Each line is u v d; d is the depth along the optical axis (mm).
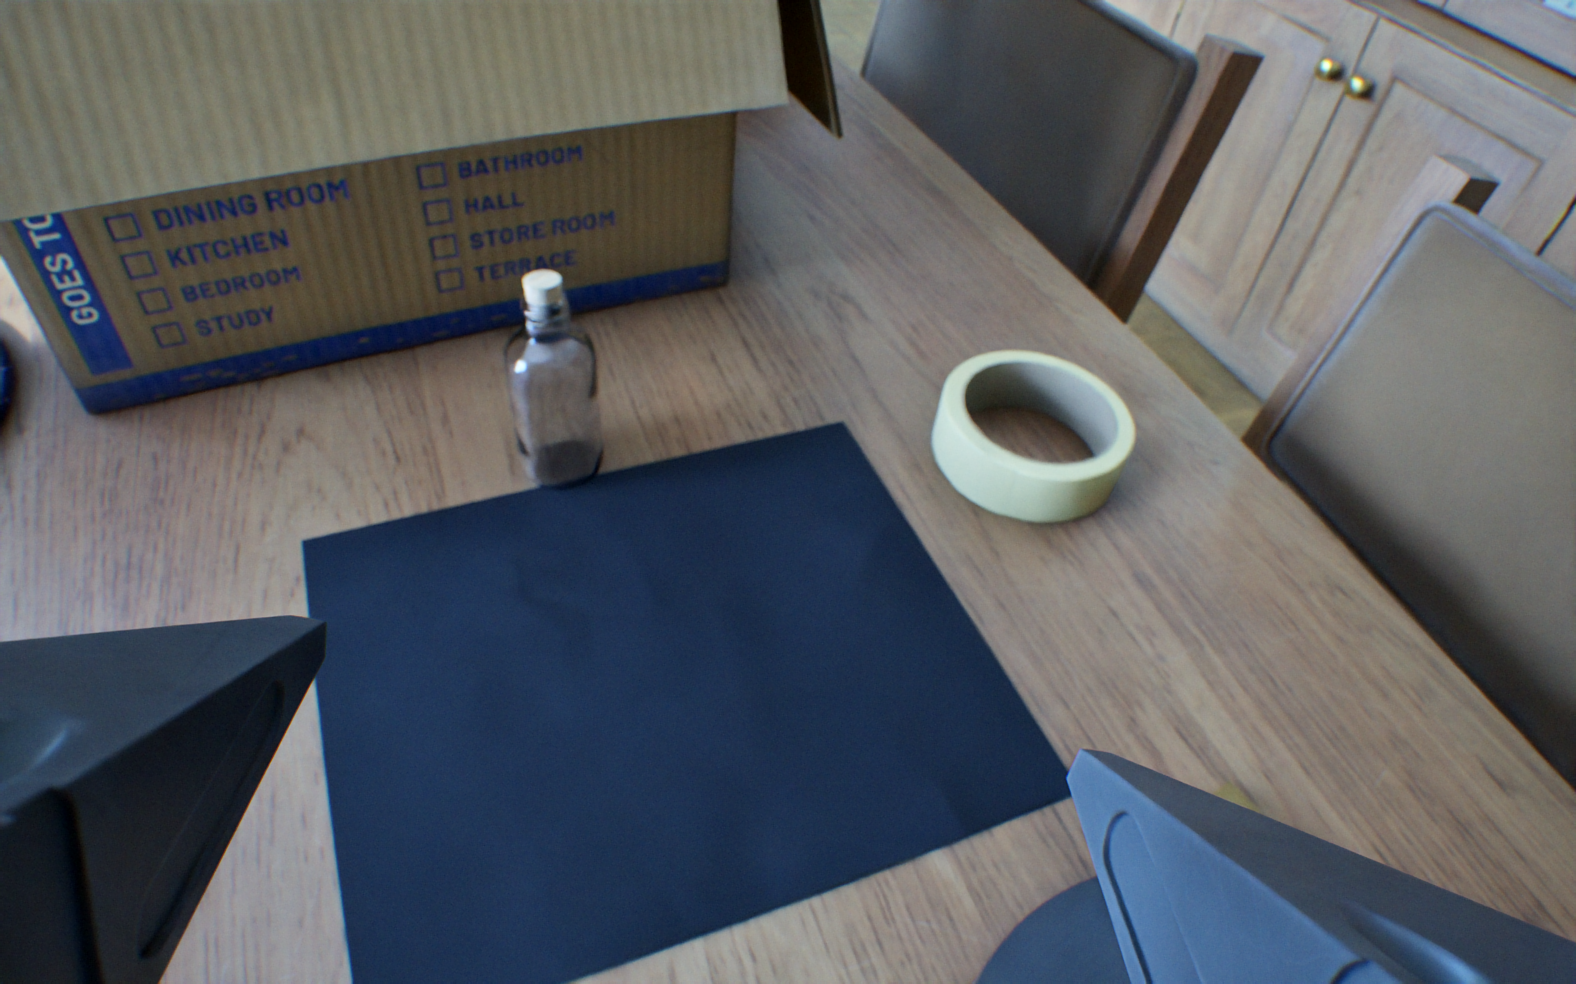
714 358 521
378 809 329
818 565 425
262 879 308
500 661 377
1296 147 1520
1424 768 376
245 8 321
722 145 500
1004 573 432
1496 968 71
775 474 462
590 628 392
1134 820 104
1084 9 650
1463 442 476
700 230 532
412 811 330
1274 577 444
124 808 63
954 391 469
